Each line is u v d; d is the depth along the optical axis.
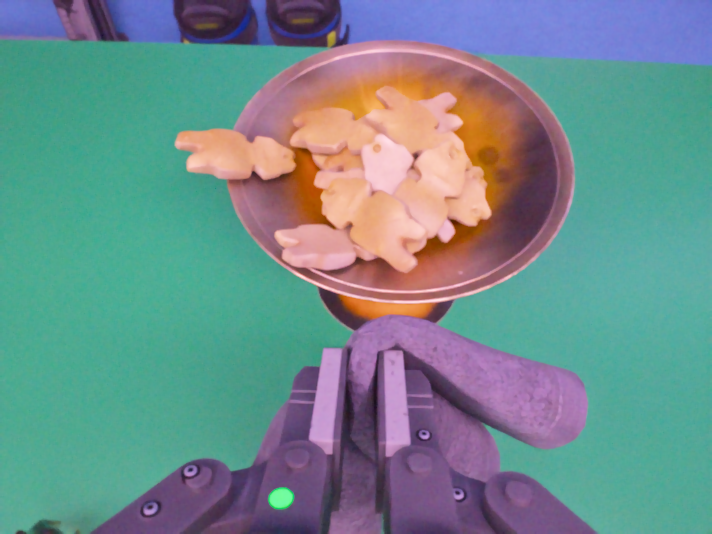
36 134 0.509
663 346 0.386
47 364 0.384
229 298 0.411
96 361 0.385
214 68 0.557
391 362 0.134
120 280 0.421
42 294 0.415
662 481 0.337
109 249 0.437
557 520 0.090
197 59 0.565
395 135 0.282
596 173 0.474
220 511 0.095
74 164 0.487
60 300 0.412
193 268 0.426
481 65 0.336
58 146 0.500
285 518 0.090
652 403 0.364
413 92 0.344
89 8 0.897
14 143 0.503
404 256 0.253
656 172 0.474
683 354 0.382
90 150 0.496
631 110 0.517
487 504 0.095
